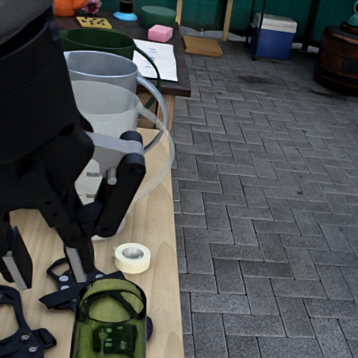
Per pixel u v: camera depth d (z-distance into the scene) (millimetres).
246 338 1794
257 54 4976
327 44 4305
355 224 2580
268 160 3049
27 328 673
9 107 195
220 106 3670
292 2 5259
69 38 1087
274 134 3394
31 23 196
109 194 272
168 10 1914
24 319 685
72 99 231
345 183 2953
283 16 5044
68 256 304
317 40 5499
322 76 4411
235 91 3996
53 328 691
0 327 677
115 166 265
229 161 2945
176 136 3115
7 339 653
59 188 261
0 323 683
